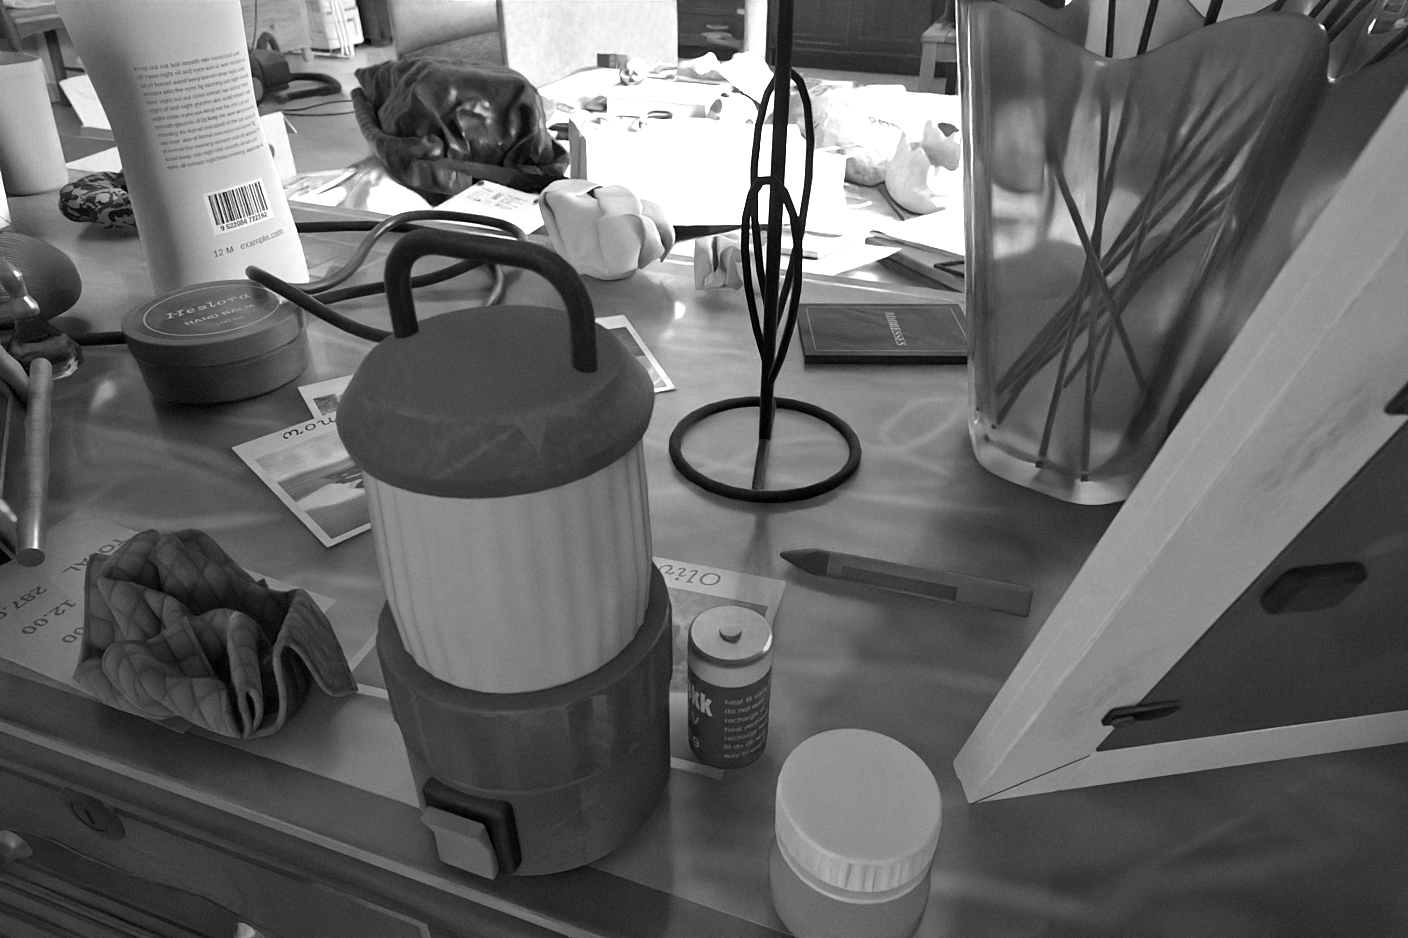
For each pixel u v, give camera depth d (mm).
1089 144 1905
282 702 312
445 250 209
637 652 250
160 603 326
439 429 199
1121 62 2914
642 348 560
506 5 2755
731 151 1455
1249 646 231
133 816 370
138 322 499
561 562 218
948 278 1302
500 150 1679
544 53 2896
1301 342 148
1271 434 161
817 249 1366
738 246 613
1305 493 178
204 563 337
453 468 198
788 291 429
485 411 200
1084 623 217
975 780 287
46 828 406
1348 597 218
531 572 217
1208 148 1660
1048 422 431
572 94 2359
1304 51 300
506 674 233
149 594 325
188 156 532
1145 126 1973
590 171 1391
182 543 345
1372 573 210
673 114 2224
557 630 228
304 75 4930
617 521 227
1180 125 329
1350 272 138
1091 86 2974
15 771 388
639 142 1400
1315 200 1183
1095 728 259
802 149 1642
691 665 288
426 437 199
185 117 524
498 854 259
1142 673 234
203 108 530
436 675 240
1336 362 148
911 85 4961
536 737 240
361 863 290
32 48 4337
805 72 5242
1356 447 168
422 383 207
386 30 5783
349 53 5600
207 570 337
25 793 393
